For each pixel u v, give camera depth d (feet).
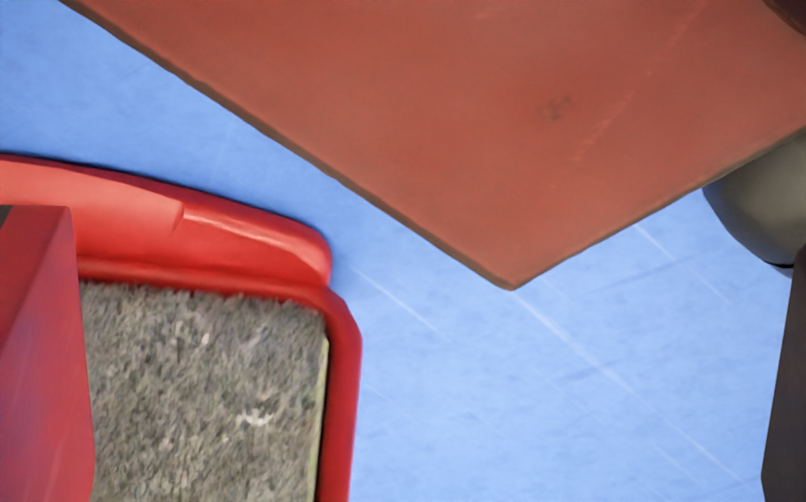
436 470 1.093
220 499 0.855
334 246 0.918
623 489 1.099
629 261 0.914
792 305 0.331
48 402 0.316
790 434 0.331
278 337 0.898
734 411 1.021
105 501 0.847
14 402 0.288
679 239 0.897
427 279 0.936
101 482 0.852
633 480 1.089
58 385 0.325
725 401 1.013
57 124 0.853
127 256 0.906
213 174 0.877
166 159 0.869
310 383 0.884
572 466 1.080
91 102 0.839
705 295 0.933
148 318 0.889
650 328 0.960
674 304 0.941
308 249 0.897
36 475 0.306
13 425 0.287
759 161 0.811
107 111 0.843
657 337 0.966
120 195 0.874
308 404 0.883
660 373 0.994
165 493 0.852
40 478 0.310
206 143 0.858
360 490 1.118
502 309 0.954
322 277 0.913
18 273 0.302
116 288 0.896
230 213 0.883
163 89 0.829
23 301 0.293
